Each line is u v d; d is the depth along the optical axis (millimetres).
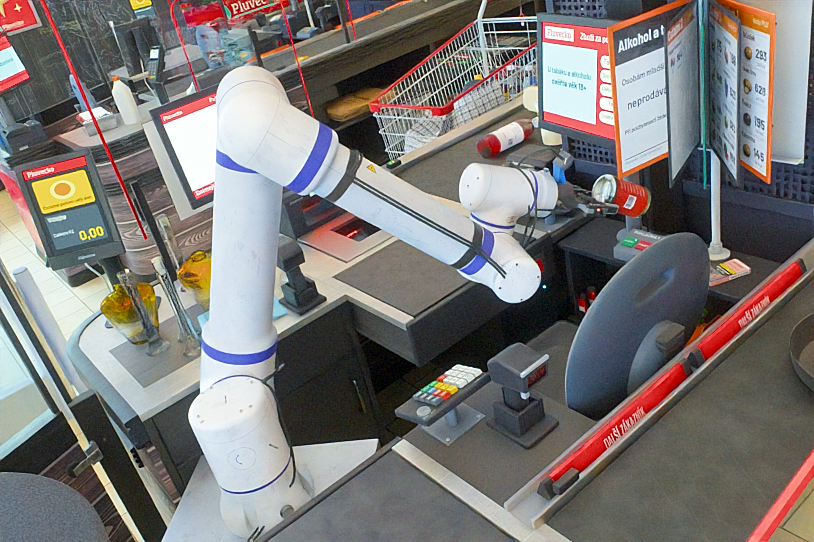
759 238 1905
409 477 1329
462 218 1425
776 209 1823
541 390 1796
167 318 2035
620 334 1391
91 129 3952
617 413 1348
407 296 1863
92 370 1877
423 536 1210
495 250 1446
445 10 4807
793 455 1192
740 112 1455
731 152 1438
